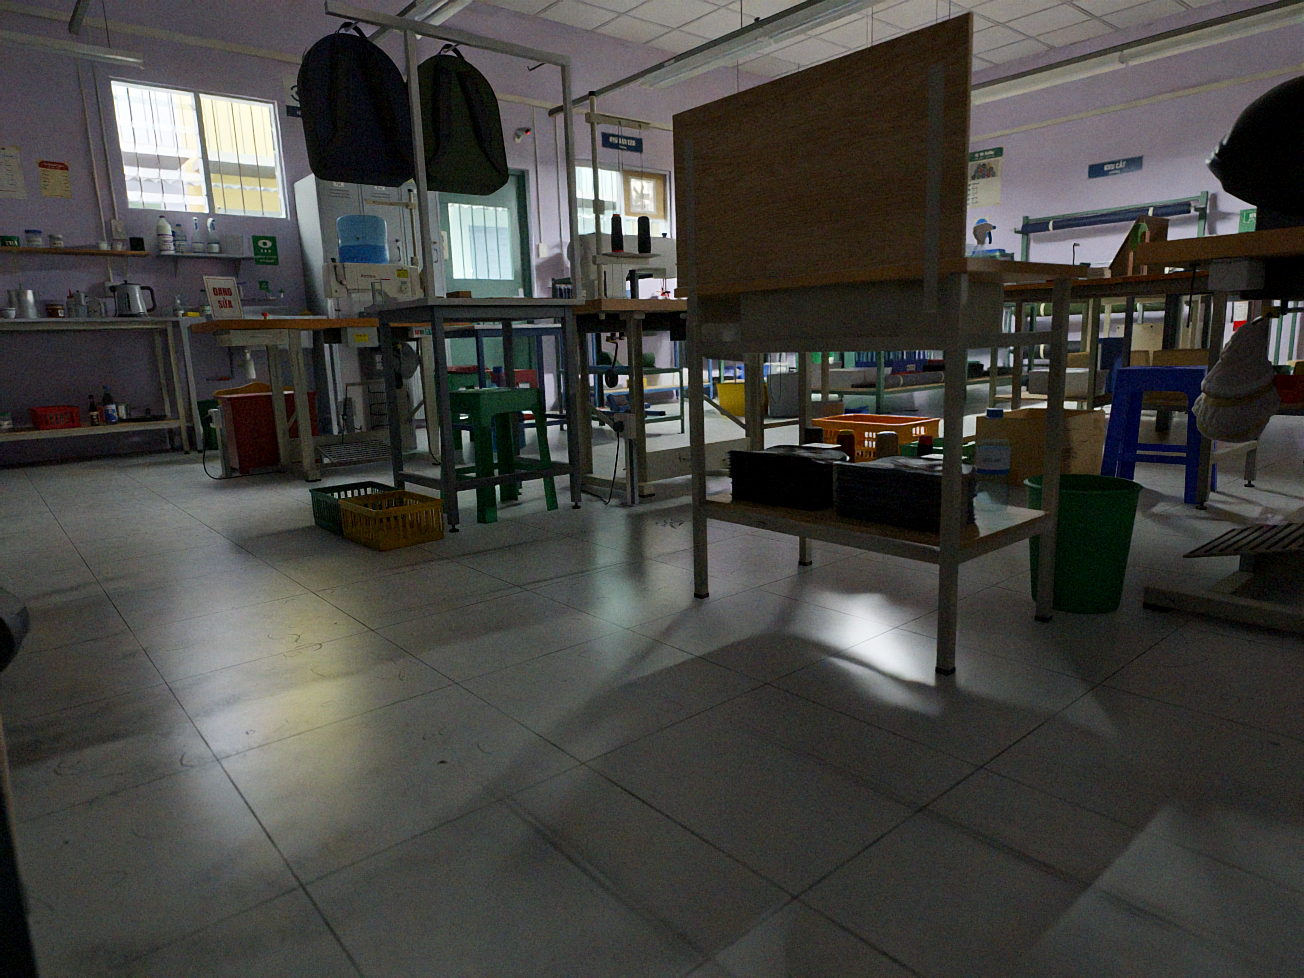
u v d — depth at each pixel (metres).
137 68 5.188
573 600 1.958
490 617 1.856
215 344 5.659
